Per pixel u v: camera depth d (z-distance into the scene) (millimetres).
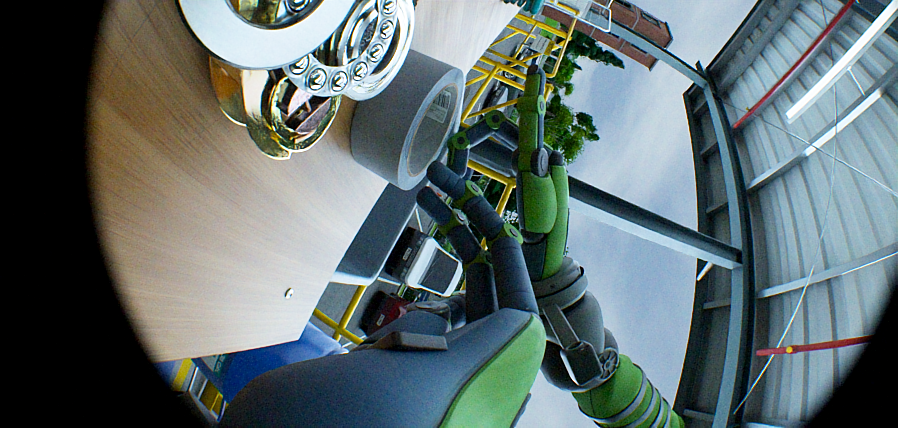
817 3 1400
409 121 160
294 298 140
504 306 97
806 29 1636
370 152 170
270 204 104
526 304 96
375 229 928
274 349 408
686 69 3298
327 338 616
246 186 84
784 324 974
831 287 727
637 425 134
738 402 791
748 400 786
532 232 186
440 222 152
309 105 69
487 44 442
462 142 204
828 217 1007
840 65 828
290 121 65
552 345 179
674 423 143
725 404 797
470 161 1653
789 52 1924
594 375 104
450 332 77
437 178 150
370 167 183
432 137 254
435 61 194
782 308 1082
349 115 159
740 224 1795
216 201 66
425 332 72
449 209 156
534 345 60
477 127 208
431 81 172
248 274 89
